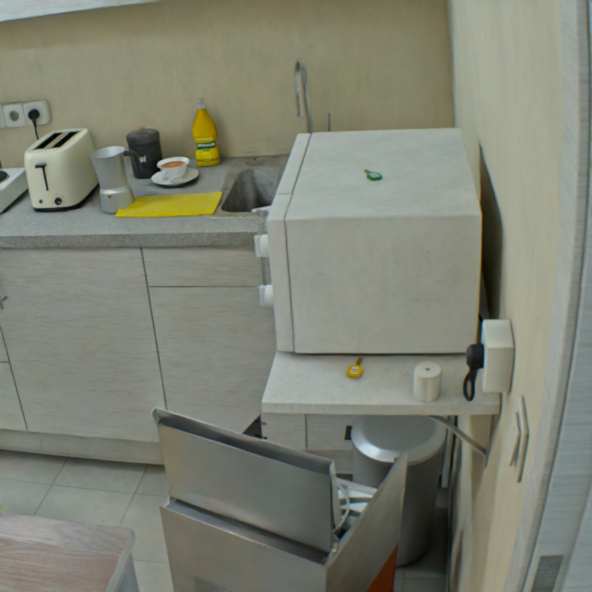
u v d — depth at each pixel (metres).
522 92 0.907
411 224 1.211
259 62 2.544
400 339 1.297
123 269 2.352
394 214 1.219
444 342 1.270
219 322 2.315
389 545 1.744
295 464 1.439
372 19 2.354
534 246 0.867
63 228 2.371
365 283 1.280
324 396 1.267
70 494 2.634
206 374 2.406
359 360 1.333
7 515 1.501
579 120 0.554
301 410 1.269
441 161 1.392
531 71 0.823
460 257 1.202
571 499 0.680
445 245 1.203
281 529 1.517
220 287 2.267
